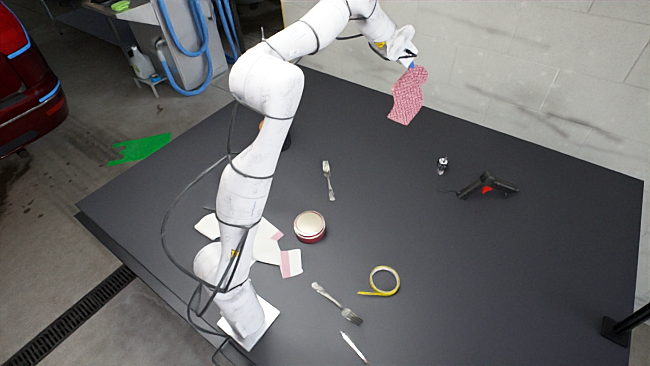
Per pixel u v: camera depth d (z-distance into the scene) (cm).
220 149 145.4
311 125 155.3
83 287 200.3
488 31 133.2
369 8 70.1
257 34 446.4
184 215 120.7
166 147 147.5
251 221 63.2
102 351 174.5
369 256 106.9
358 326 91.9
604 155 136.4
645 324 175.2
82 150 290.1
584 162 133.2
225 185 59.6
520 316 92.3
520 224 113.5
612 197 120.3
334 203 122.5
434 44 149.5
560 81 129.2
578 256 104.4
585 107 129.6
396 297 97.3
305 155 141.1
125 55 384.1
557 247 106.9
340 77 193.9
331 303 96.6
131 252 110.5
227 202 60.3
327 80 182.7
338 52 183.6
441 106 167.0
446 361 85.1
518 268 102.3
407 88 103.7
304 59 201.7
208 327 93.1
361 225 115.4
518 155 137.2
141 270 106.1
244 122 158.5
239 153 63.5
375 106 164.3
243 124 157.4
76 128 312.9
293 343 89.3
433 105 169.4
